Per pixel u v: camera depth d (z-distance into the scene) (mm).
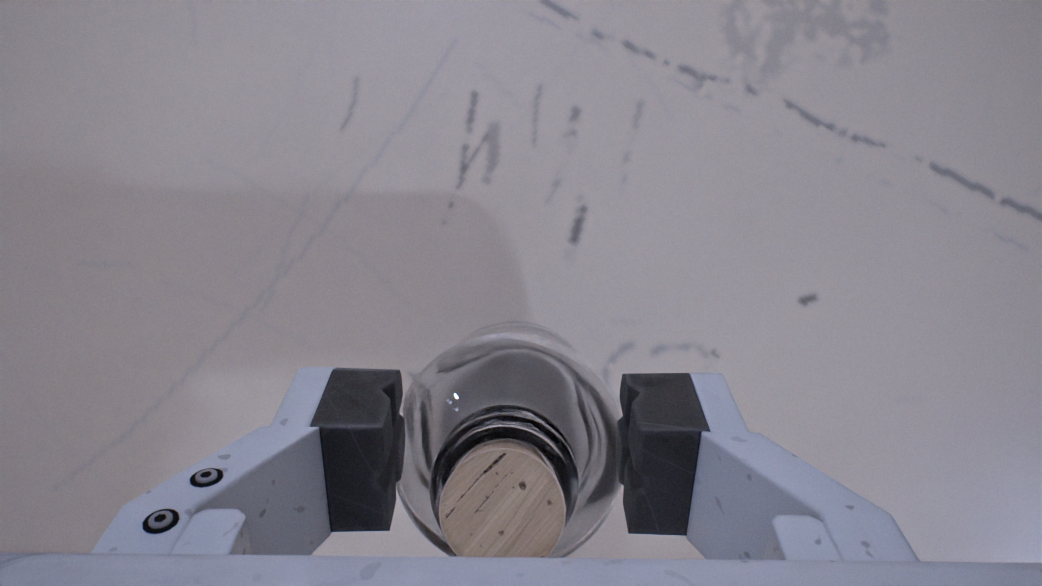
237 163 195
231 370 194
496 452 93
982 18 195
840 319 194
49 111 195
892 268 194
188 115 195
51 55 195
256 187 195
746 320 194
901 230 195
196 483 88
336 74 195
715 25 195
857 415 194
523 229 195
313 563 68
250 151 195
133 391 194
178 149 195
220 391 194
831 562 70
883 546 81
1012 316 194
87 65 195
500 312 194
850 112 195
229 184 195
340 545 194
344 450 102
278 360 194
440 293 194
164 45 195
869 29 195
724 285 194
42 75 195
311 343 194
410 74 195
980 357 194
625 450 116
